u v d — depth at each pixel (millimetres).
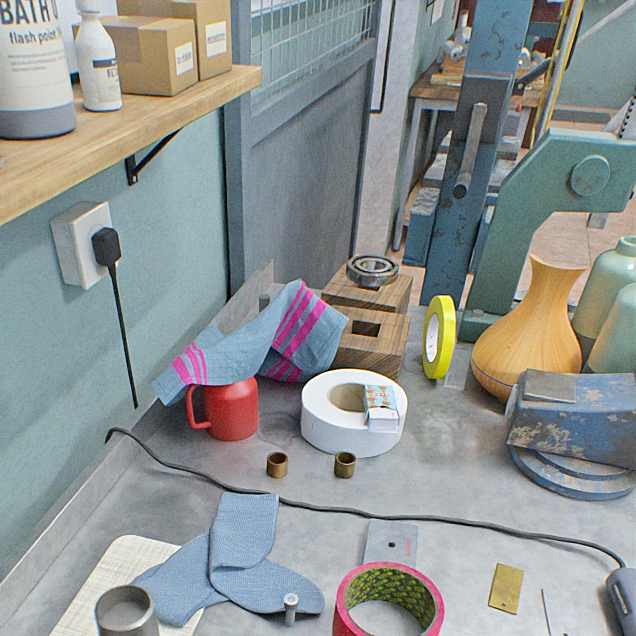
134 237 922
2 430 739
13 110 511
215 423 875
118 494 808
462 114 1174
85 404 900
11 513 793
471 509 796
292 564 724
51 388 813
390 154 3188
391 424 821
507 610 676
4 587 640
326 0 1517
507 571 717
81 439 912
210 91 695
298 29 1292
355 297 1072
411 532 729
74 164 497
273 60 1281
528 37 3602
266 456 869
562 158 906
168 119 619
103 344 909
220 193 1182
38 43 490
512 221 984
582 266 3499
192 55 698
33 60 494
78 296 822
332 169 1832
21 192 448
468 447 890
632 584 661
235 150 1116
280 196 1429
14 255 689
